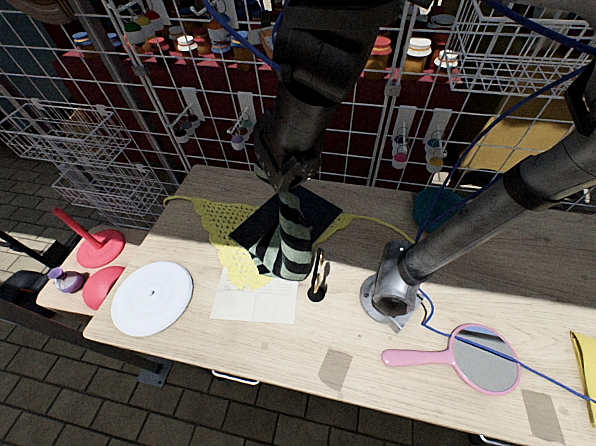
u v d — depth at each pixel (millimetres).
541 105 1247
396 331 511
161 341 520
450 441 999
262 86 1147
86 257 960
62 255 1473
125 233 1033
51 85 1925
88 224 1651
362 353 498
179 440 1023
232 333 525
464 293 560
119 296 564
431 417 439
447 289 566
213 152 1499
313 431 1027
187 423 1053
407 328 522
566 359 483
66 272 872
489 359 477
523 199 254
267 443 1014
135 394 1115
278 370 485
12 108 1730
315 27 195
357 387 466
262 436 1023
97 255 963
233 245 644
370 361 490
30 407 1098
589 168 206
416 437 1009
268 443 1014
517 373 463
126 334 530
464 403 449
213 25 494
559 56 1169
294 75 234
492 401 449
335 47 206
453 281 576
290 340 515
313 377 477
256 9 1332
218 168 808
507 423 432
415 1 179
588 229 645
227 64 1192
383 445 1001
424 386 465
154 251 641
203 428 1042
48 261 1397
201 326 535
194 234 667
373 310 528
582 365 469
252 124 706
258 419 1054
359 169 1389
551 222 659
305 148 330
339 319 536
